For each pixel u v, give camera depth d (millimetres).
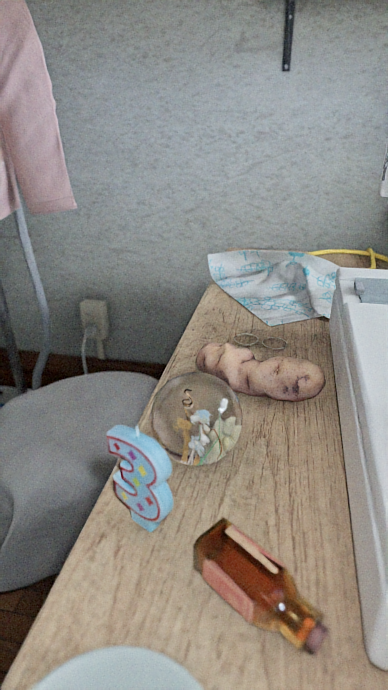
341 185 1090
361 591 249
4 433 826
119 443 281
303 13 948
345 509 320
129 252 1287
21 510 729
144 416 417
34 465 751
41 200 947
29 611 1016
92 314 1363
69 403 922
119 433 281
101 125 1138
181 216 1207
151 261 1286
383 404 288
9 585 784
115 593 267
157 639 244
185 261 1265
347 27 944
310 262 731
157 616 255
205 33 1000
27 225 1312
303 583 271
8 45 807
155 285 1320
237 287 701
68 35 1057
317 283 654
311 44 970
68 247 1319
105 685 215
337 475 349
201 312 622
